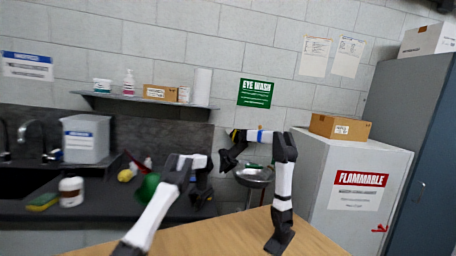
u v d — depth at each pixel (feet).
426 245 4.660
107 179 3.871
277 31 4.650
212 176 5.210
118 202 3.270
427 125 3.990
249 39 4.591
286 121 5.193
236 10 4.409
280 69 4.863
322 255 2.656
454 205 4.513
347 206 4.081
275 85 4.933
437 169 4.196
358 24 4.918
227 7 4.367
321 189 3.888
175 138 4.788
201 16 4.325
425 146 4.012
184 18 4.282
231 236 2.770
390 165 4.021
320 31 4.808
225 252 2.482
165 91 4.061
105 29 4.097
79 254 2.192
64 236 3.014
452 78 3.752
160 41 4.308
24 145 4.302
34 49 3.984
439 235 4.654
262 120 5.083
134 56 4.293
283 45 4.744
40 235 2.952
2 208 2.803
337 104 5.316
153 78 4.453
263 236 2.857
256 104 4.942
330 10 4.734
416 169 4.111
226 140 5.050
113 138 4.560
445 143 4.074
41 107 4.191
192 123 4.772
